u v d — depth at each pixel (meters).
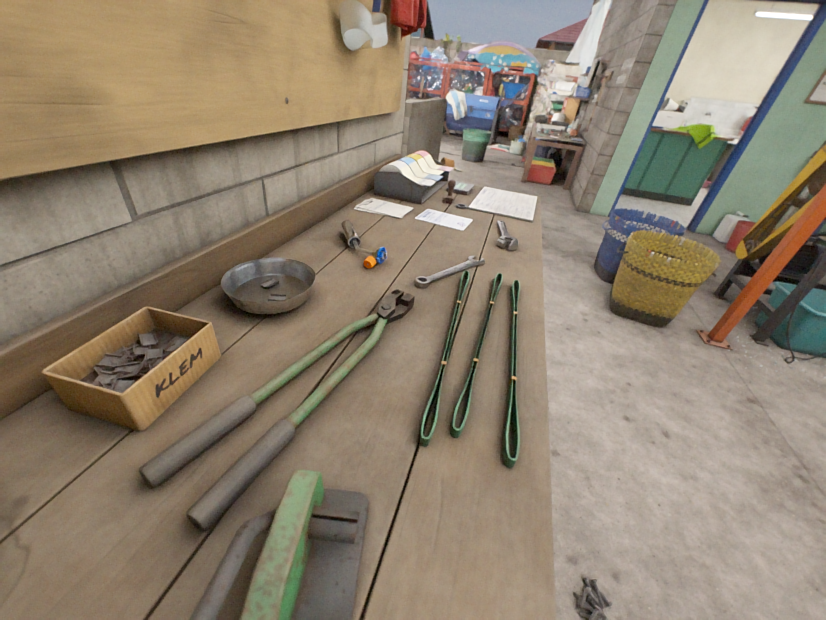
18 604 0.251
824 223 3.544
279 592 0.218
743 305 1.982
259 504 0.323
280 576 0.223
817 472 1.425
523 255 0.856
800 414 1.695
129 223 0.467
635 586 1.030
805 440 1.561
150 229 0.495
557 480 1.286
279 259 0.636
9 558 0.272
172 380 0.395
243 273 0.608
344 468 0.360
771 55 5.427
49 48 0.321
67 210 0.394
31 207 0.363
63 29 0.327
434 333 0.563
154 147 0.436
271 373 0.458
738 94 5.767
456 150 6.950
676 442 1.482
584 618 0.955
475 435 0.409
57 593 0.258
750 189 3.612
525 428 0.424
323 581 0.274
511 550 0.311
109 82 0.372
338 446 0.380
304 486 0.277
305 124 0.722
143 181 0.468
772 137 3.353
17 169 0.321
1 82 0.297
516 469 0.377
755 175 3.541
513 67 8.432
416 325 0.576
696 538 1.161
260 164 0.673
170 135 0.452
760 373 1.932
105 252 0.445
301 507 0.263
